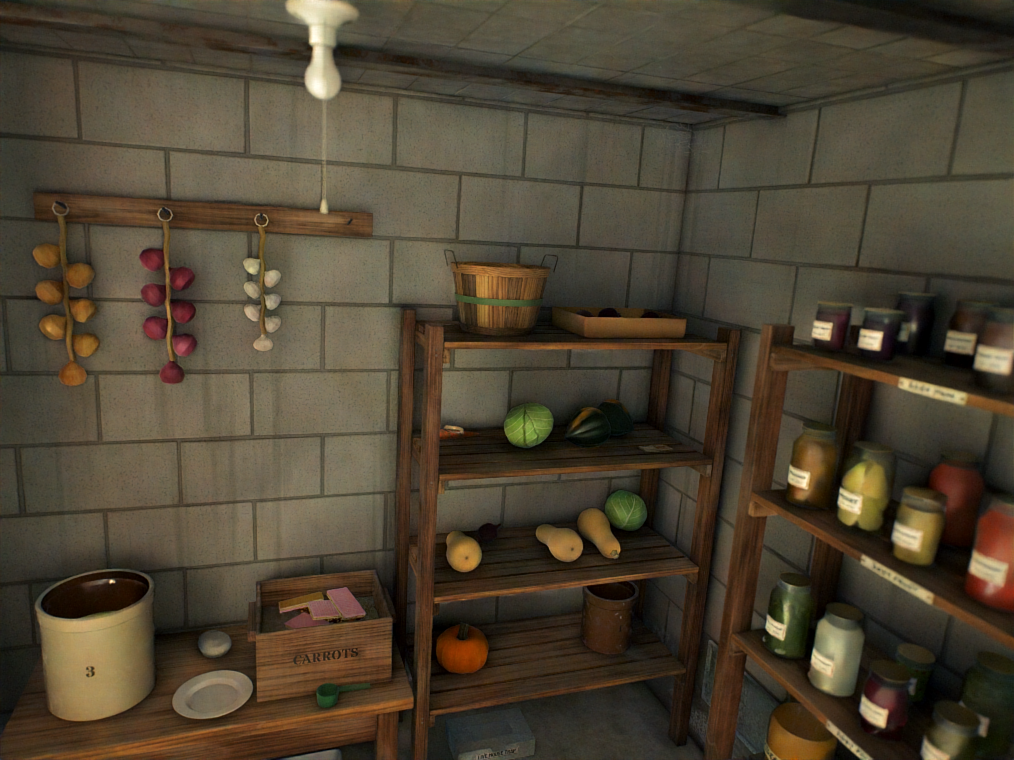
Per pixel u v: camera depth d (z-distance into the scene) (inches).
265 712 72.99
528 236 89.20
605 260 93.30
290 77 76.67
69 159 71.92
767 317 79.96
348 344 85.01
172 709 72.63
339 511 89.26
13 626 80.07
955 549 54.01
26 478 77.15
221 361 80.89
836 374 70.52
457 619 98.17
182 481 82.44
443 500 93.52
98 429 78.50
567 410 96.45
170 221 75.26
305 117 78.03
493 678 87.07
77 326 75.46
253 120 76.44
